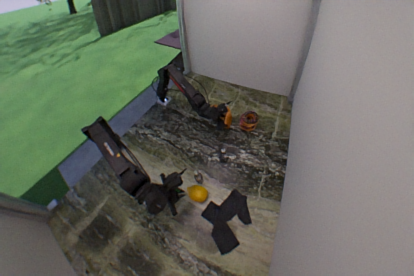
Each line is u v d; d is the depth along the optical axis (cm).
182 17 108.7
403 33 15.0
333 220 16.2
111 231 30.0
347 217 13.9
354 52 30.2
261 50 102.0
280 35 92.9
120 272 20.6
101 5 420.4
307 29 81.8
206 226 38.7
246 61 110.0
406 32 14.4
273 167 63.3
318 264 13.1
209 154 69.3
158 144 70.5
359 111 22.8
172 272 23.9
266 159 67.5
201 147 72.6
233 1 93.4
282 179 57.3
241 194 50.2
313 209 23.8
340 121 29.1
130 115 161.0
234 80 122.0
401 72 14.5
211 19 104.4
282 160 66.5
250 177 58.9
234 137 79.8
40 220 22.6
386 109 15.9
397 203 8.4
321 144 35.1
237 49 108.1
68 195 35.0
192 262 27.3
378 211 10.0
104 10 437.1
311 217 22.8
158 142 71.6
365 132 19.0
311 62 74.0
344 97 30.6
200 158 66.7
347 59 33.4
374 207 10.8
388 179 11.0
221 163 65.2
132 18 567.4
